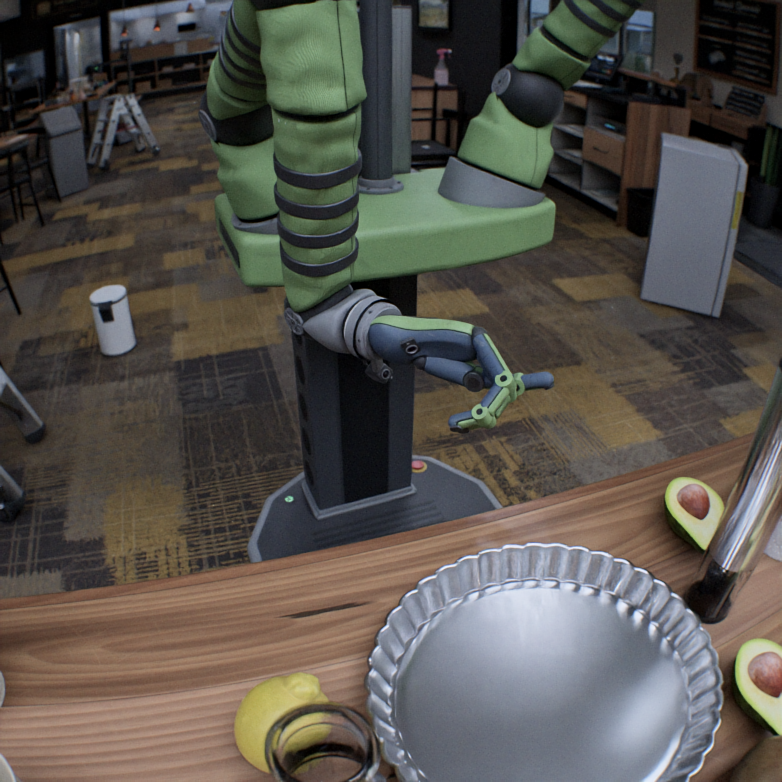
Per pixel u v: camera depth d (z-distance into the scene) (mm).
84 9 10143
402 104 1075
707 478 635
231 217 924
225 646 476
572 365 2597
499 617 500
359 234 870
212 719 417
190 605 510
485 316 2958
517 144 942
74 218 4533
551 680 444
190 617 499
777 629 455
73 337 2849
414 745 402
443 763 388
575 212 4377
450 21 3649
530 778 372
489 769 382
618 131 3888
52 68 10609
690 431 2205
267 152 826
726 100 4538
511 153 940
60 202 4983
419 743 403
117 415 2314
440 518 1513
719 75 4625
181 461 2095
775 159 4345
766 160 4272
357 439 1439
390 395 1407
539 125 965
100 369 2596
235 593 524
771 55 3934
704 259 2863
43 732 385
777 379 367
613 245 3827
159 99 11344
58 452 2119
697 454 670
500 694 436
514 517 601
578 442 2169
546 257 3601
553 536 578
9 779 306
